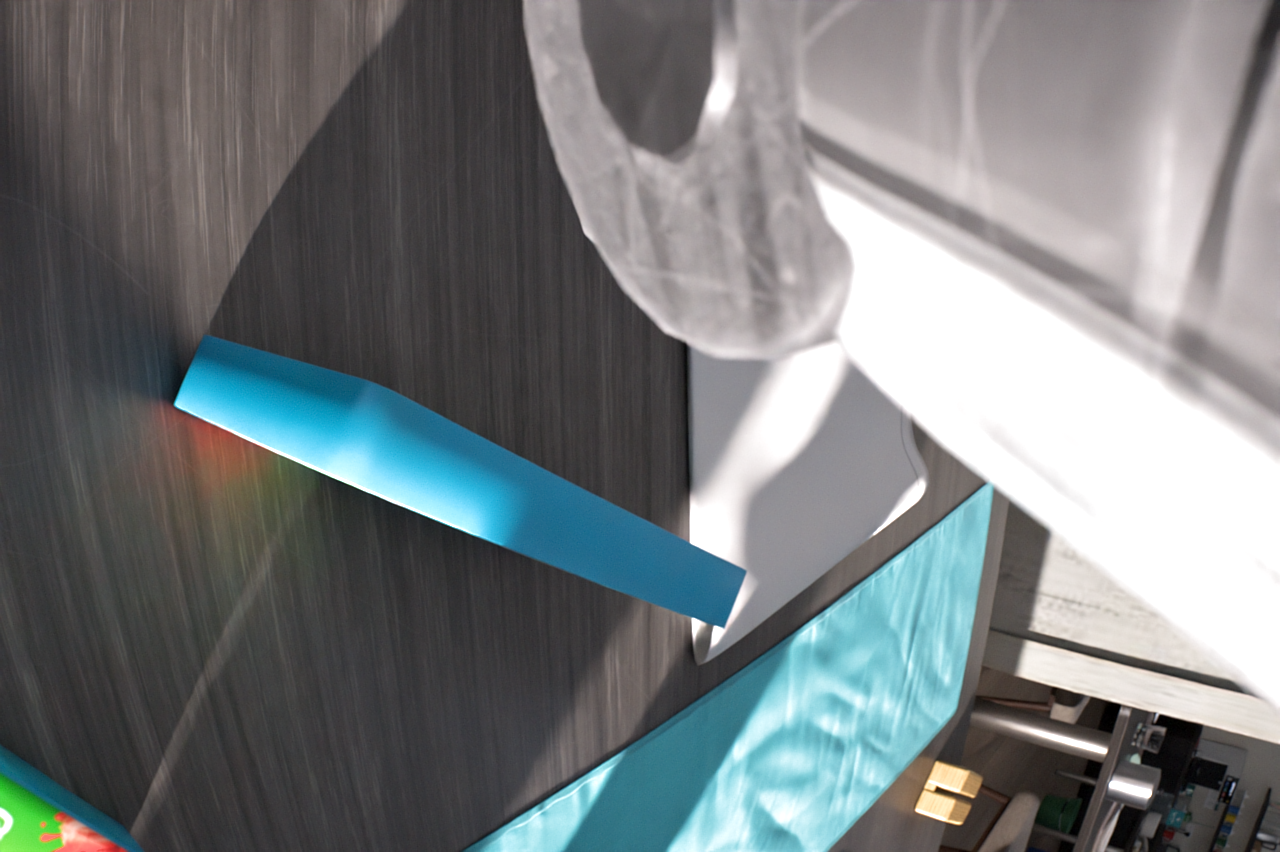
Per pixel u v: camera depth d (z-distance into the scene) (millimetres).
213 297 226
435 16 260
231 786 247
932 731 715
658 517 381
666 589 255
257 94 223
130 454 214
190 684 234
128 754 220
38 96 178
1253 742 6527
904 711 649
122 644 217
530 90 293
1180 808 7028
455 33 266
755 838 508
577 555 226
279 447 186
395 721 294
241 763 250
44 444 195
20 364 188
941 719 726
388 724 292
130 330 209
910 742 677
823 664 523
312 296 248
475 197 284
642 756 403
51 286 191
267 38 221
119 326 207
